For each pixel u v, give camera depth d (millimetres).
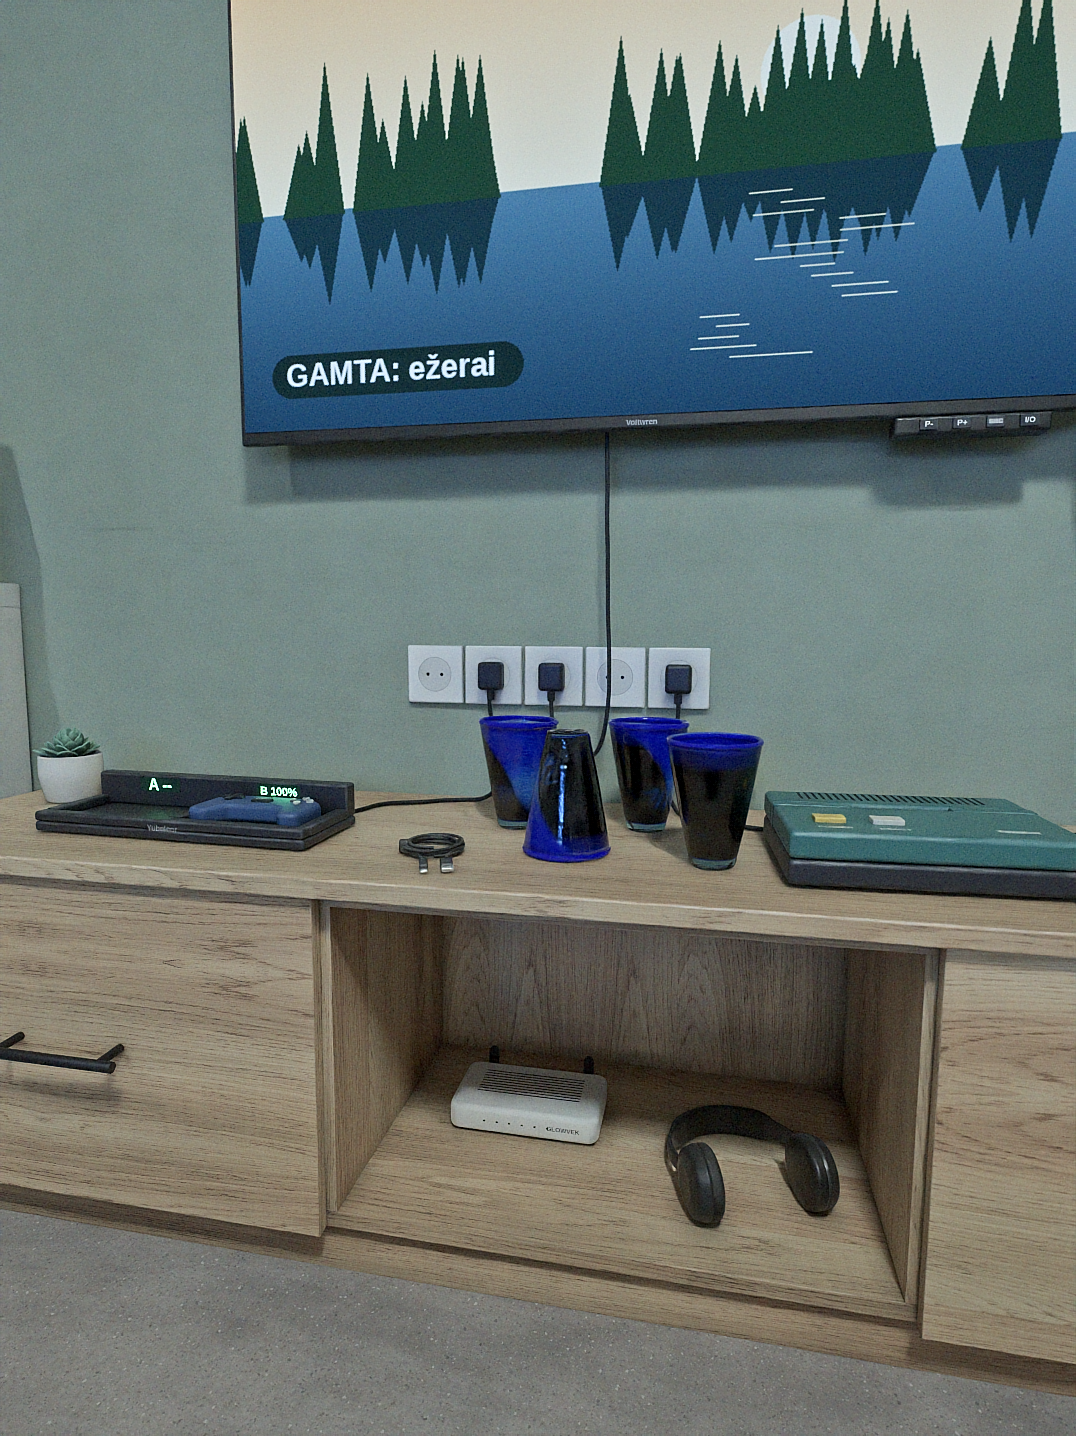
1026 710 1051
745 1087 1131
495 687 1156
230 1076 872
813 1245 842
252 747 1283
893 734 1087
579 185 1019
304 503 1221
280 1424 731
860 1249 837
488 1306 859
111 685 1323
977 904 747
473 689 1188
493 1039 1229
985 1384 773
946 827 795
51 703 1349
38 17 1223
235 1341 816
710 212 991
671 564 1122
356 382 1104
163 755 1317
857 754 1099
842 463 1064
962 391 957
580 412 1049
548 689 1141
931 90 930
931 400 965
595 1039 1196
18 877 900
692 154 988
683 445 1102
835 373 983
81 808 1039
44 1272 902
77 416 1282
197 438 1245
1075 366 931
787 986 1131
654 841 960
